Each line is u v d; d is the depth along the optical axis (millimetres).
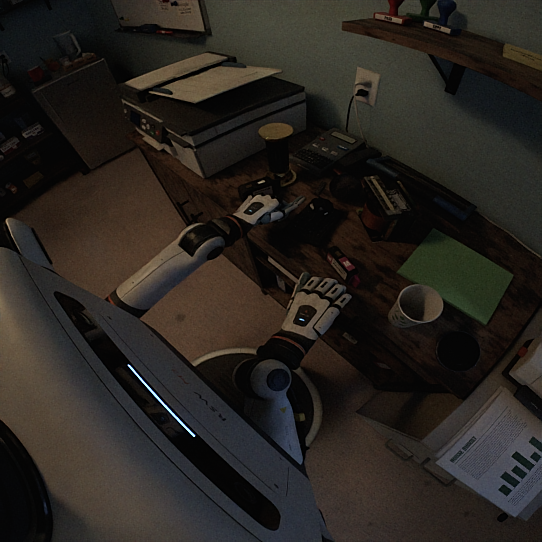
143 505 76
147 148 897
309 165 757
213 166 762
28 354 106
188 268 529
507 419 462
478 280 592
